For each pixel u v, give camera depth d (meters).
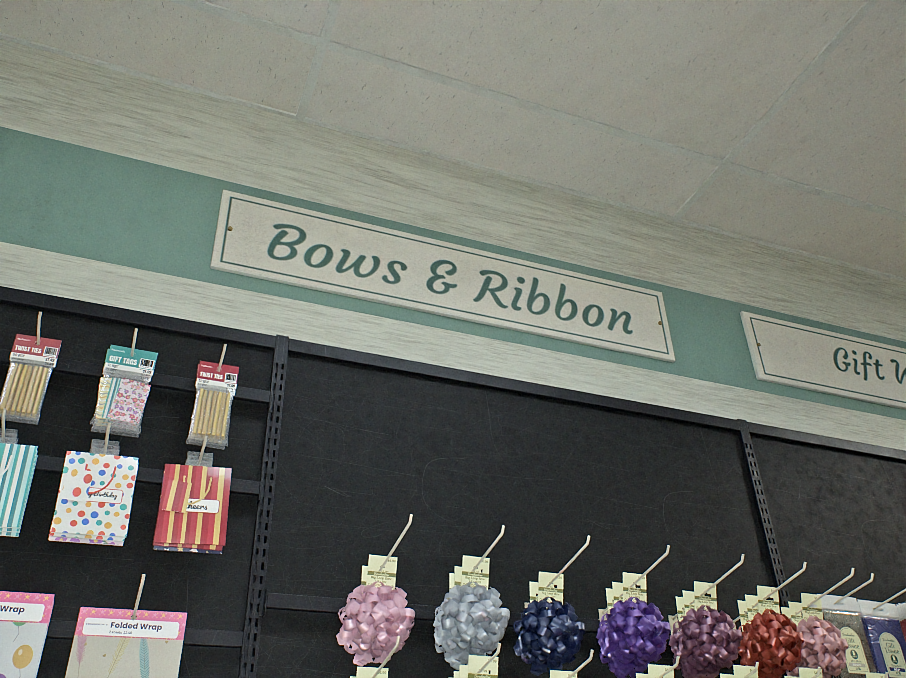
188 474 1.525
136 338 1.718
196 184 2.079
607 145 2.452
